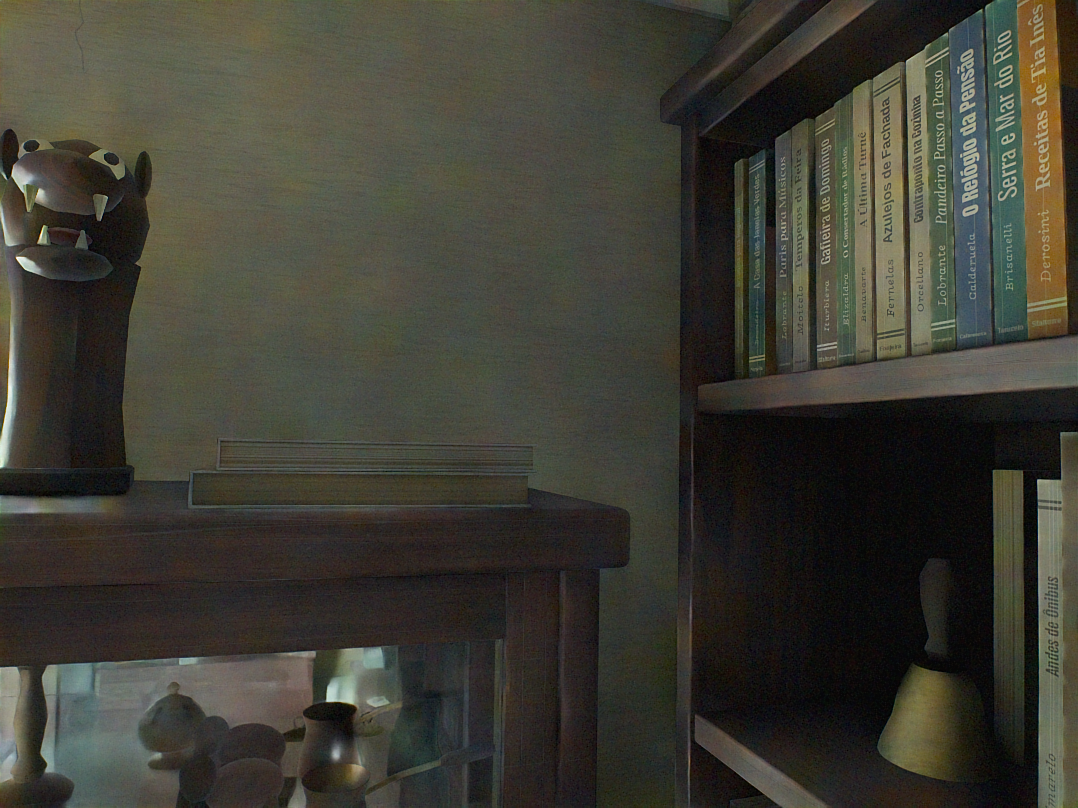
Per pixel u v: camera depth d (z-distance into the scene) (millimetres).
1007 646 468
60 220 648
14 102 839
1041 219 326
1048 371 292
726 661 559
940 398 352
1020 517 464
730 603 562
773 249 541
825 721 532
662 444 1073
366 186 960
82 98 861
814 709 556
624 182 1075
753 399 490
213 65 908
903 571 614
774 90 494
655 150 1093
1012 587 467
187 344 885
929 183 393
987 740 449
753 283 552
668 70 1106
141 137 879
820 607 587
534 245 1027
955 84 377
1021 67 337
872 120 436
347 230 950
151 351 872
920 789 424
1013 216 342
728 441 568
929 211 393
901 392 366
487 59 1019
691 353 564
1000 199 349
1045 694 321
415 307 972
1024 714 455
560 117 1048
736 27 490
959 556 634
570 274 1042
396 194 971
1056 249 319
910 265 407
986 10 359
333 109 951
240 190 912
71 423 640
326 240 941
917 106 405
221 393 894
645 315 1075
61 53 856
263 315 913
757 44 477
